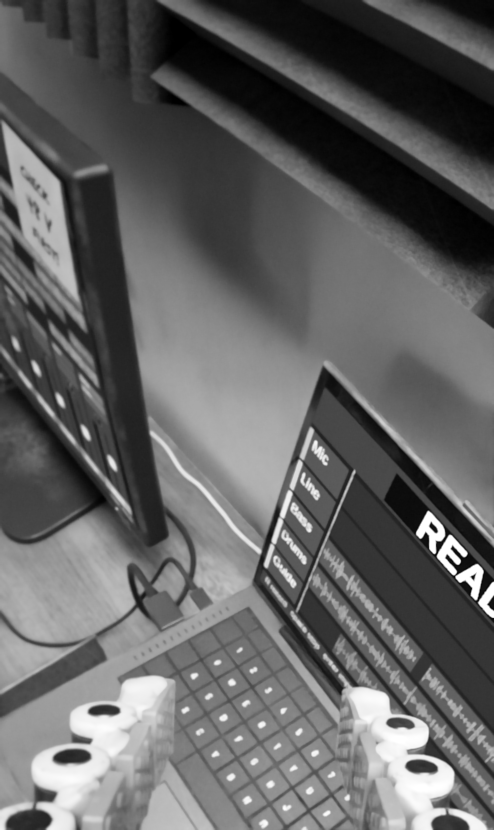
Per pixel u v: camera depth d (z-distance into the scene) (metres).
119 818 0.115
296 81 0.291
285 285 0.468
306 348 0.493
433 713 0.413
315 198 0.397
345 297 0.430
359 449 0.379
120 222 0.593
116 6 0.364
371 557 0.403
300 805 0.433
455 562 0.357
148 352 0.708
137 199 0.548
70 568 0.619
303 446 0.413
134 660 0.454
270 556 0.480
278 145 0.336
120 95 0.479
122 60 0.394
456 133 0.271
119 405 0.399
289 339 0.502
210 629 0.484
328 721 0.472
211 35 0.325
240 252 0.484
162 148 0.479
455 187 0.276
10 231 0.369
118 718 0.140
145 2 0.341
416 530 0.369
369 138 0.315
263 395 0.577
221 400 0.642
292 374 0.526
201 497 0.709
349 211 0.321
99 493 0.661
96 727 0.136
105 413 0.413
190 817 0.409
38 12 0.428
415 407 0.443
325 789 0.445
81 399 0.437
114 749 0.128
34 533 0.614
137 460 0.446
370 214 0.318
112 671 0.445
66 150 0.282
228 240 0.486
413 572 0.383
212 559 0.671
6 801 0.491
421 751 0.163
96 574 0.624
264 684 0.473
